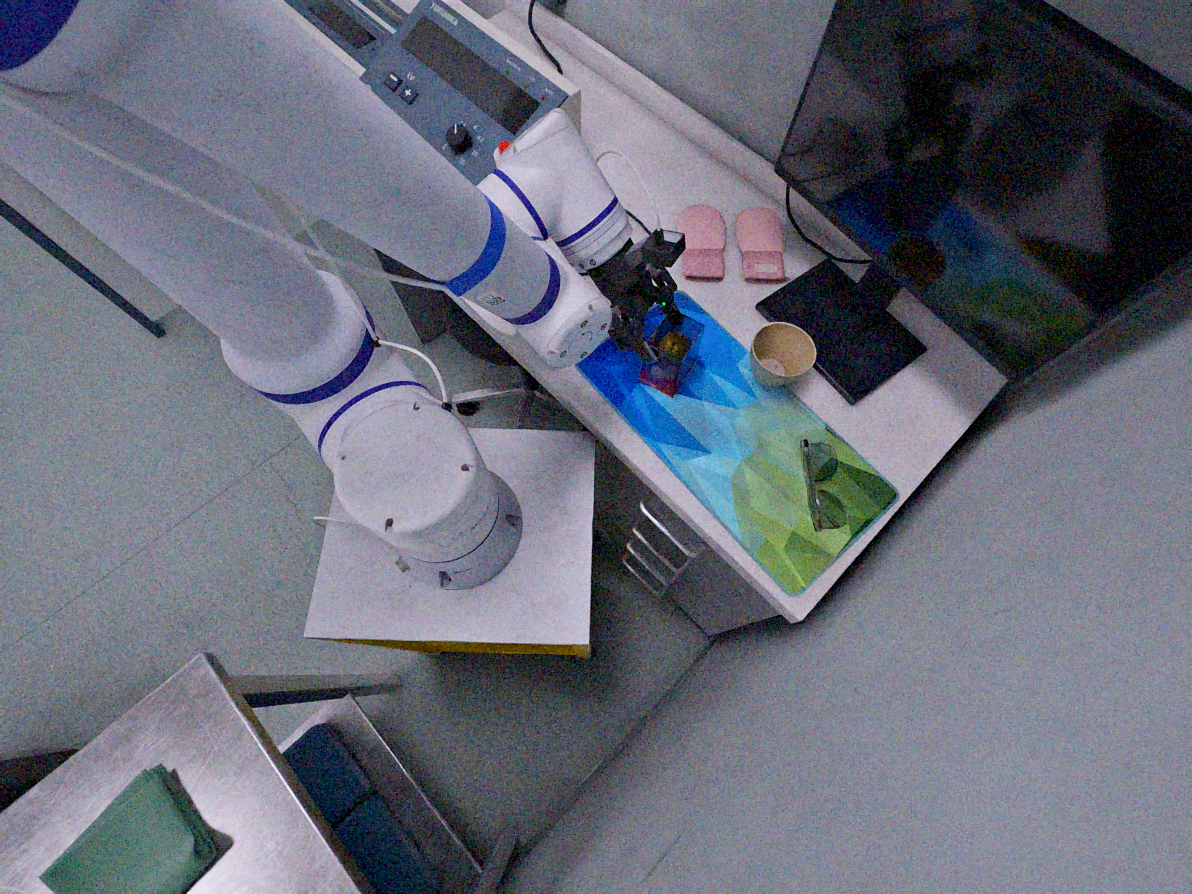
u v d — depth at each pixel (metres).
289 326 0.527
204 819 0.657
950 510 0.713
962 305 0.717
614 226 0.686
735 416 0.866
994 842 0.256
